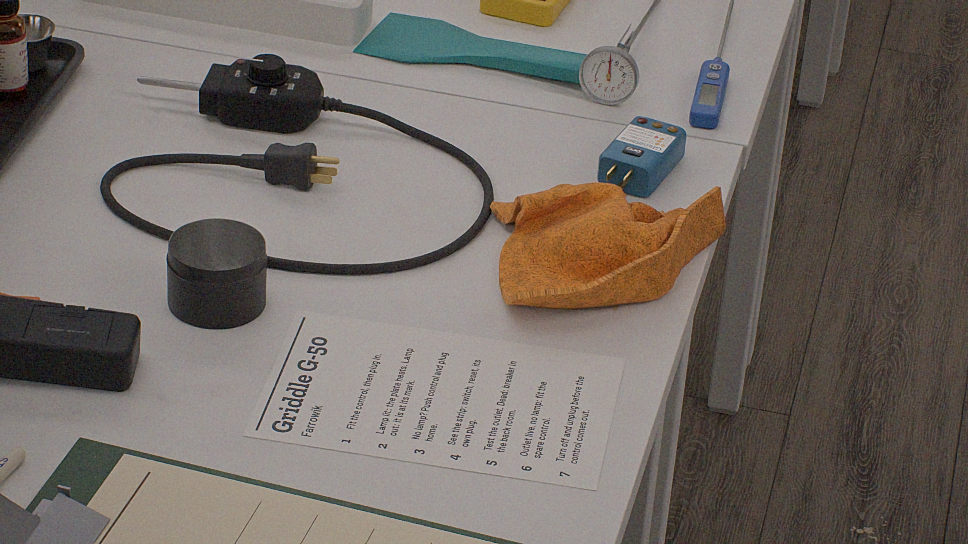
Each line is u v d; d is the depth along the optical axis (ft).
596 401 5.075
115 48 6.220
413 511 4.743
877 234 10.339
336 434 4.928
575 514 4.765
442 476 4.840
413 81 6.170
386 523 4.687
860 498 8.827
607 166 5.762
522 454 4.910
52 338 4.970
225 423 4.941
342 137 5.917
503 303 5.362
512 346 5.223
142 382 5.040
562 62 6.171
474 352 5.196
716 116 6.037
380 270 5.419
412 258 5.449
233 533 4.635
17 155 5.757
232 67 5.968
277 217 5.599
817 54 11.073
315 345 5.182
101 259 5.411
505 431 4.971
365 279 5.408
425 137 5.902
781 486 8.858
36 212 5.555
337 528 4.666
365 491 4.786
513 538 4.693
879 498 8.834
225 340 5.182
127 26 6.322
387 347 5.192
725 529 8.633
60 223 5.523
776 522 8.683
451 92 6.135
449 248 5.495
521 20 6.465
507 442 4.940
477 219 5.604
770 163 8.594
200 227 5.305
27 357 4.965
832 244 10.251
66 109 5.950
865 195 10.600
